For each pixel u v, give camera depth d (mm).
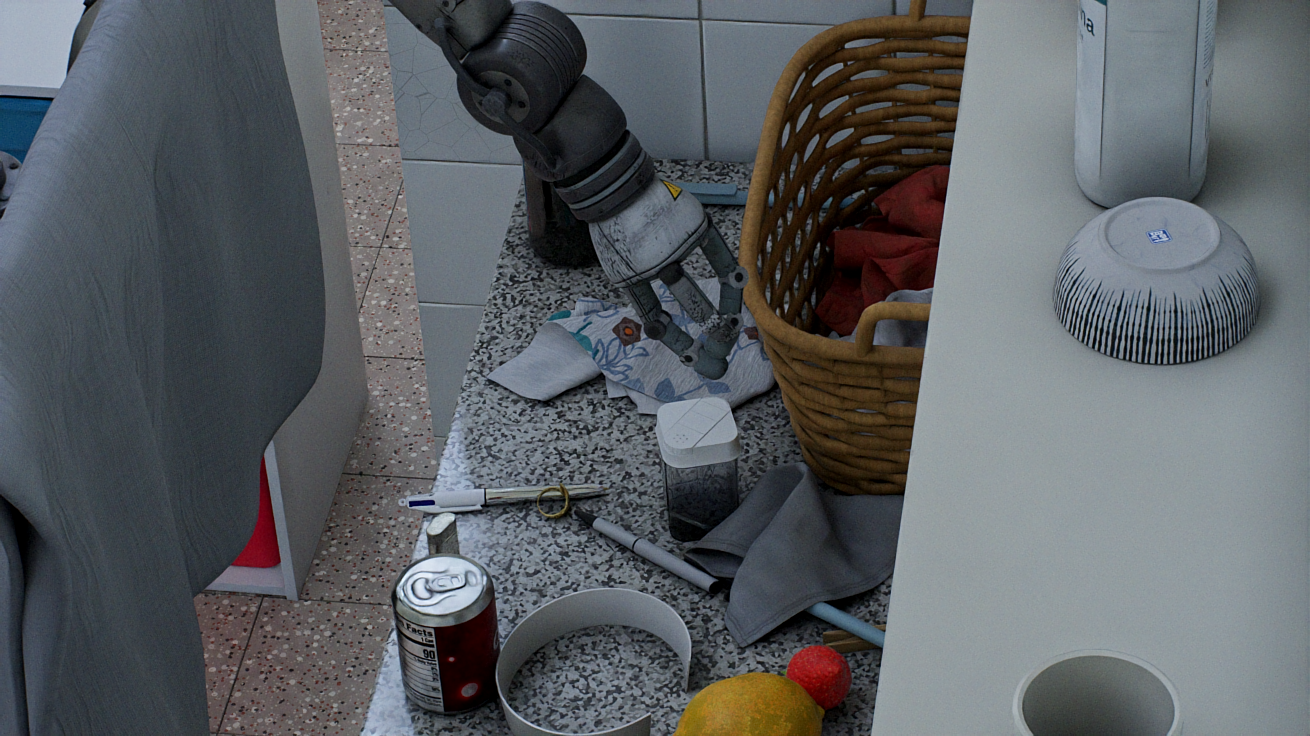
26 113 3353
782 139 2806
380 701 2354
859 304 2631
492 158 2860
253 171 1584
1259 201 1880
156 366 1483
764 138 2536
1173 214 1807
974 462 1730
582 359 2603
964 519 1698
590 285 2688
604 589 2384
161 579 1459
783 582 2393
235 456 1600
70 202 1365
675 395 2569
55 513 1342
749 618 2386
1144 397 1761
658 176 2211
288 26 3527
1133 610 1645
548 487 2488
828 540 2414
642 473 2518
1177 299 1768
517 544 2467
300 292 1654
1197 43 1808
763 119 2796
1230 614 1640
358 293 4112
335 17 4558
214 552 1606
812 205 2638
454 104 2830
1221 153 1915
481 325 2657
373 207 4239
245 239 1595
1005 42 2005
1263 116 1939
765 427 2551
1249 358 1781
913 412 2391
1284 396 1757
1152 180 1858
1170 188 1862
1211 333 1775
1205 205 1880
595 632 2395
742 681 2255
